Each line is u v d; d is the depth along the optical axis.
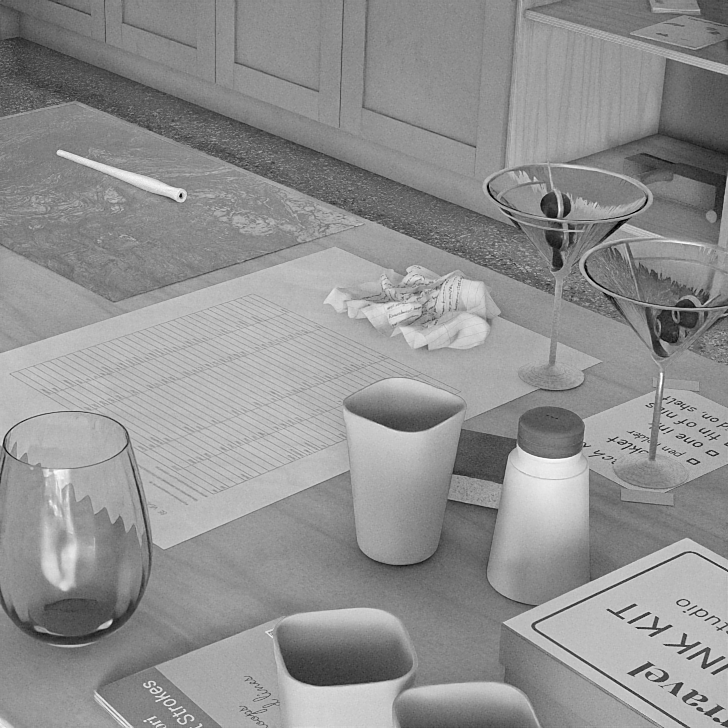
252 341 1.399
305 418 1.286
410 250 1.580
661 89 4.234
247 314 1.444
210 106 4.694
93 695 0.986
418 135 4.084
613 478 1.225
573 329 1.442
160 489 1.188
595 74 4.041
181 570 1.102
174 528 1.145
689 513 1.187
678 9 3.802
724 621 0.961
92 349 1.375
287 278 1.513
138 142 1.807
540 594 1.077
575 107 4.030
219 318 1.435
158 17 4.663
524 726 0.830
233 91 4.610
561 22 3.738
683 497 1.206
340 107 4.251
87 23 4.881
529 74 3.881
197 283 1.498
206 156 1.780
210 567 1.106
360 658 0.899
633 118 4.195
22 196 1.659
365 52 4.143
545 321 1.454
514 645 0.948
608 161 4.089
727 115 4.127
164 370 1.347
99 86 4.846
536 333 1.432
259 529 1.148
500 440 1.218
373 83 4.155
